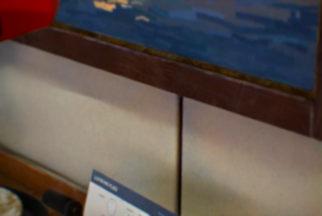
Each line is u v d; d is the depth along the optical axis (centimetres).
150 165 130.0
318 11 97.5
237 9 107.4
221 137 116.6
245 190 114.7
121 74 125.8
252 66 107.0
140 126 130.3
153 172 129.7
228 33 109.3
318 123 98.2
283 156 108.3
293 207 108.4
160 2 118.6
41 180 151.7
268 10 103.3
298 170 106.7
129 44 124.5
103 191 122.1
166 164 126.9
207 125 118.4
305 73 100.5
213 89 111.0
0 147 162.9
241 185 115.2
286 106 101.6
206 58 113.3
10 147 163.0
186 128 122.0
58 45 137.6
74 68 141.5
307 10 98.7
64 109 146.0
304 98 99.6
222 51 110.7
